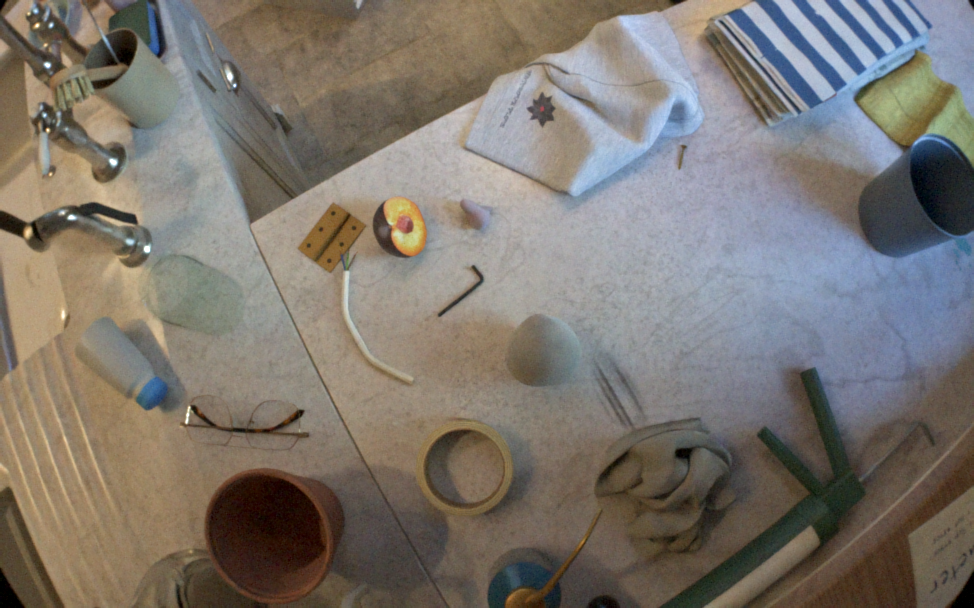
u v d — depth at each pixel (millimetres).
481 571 565
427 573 569
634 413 590
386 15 1736
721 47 659
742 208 627
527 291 618
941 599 227
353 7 1676
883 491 559
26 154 958
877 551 240
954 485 243
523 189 639
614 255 622
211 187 655
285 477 483
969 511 236
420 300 620
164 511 585
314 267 631
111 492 590
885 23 626
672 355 600
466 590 562
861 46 616
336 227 632
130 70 569
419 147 653
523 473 583
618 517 570
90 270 643
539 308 614
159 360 618
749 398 588
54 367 621
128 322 628
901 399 578
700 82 658
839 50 619
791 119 646
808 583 254
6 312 893
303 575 511
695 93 653
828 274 609
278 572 517
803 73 611
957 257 606
